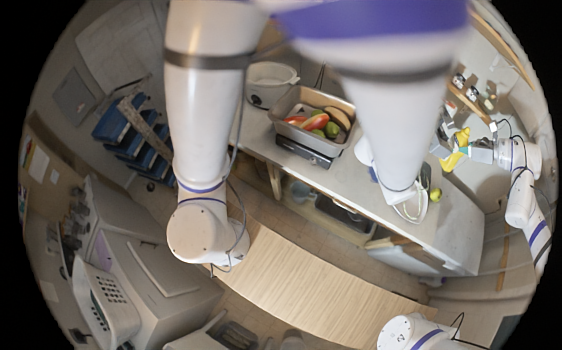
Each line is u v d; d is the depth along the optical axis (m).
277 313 0.500
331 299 0.519
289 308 0.509
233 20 0.106
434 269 0.750
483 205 0.665
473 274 0.459
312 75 0.875
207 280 1.177
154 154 1.044
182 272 0.936
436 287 1.005
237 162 1.571
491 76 0.199
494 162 0.437
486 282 0.425
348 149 0.733
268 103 0.788
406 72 0.057
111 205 0.815
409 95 0.077
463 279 0.713
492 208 0.594
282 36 0.717
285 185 1.467
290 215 1.519
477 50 0.180
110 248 0.504
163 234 1.315
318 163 0.675
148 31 0.794
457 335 0.162
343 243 1.400
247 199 1.586
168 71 0.143
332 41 0.053
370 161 0.488
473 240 0.543
